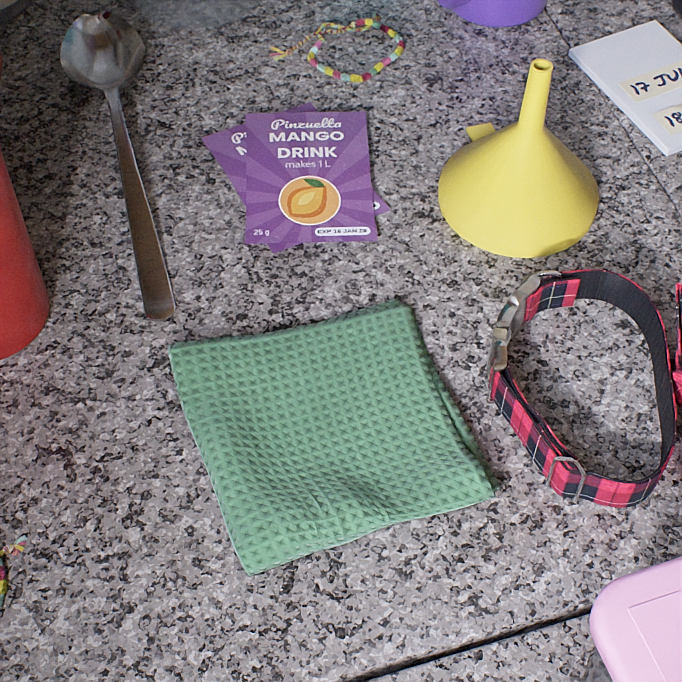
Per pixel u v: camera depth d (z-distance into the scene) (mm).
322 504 546
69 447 584
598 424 596
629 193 702
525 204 655
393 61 777
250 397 597
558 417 599
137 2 814
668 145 720
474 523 560
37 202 691
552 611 532
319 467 570
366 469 571
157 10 809
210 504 564
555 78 768
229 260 664
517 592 537
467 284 655
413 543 553
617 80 759
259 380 603
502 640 523
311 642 521
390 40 791
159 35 791
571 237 667
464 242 675
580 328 636
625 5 819
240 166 706
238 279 655
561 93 759
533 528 558
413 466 570
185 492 568
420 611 531
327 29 798
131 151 696
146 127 733
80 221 681
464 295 650
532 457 576
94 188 699
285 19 804
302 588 537
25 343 618
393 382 602
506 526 559
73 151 719
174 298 646
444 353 624
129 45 768
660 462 576
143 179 704
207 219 684
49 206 689
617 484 543
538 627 540
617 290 630
